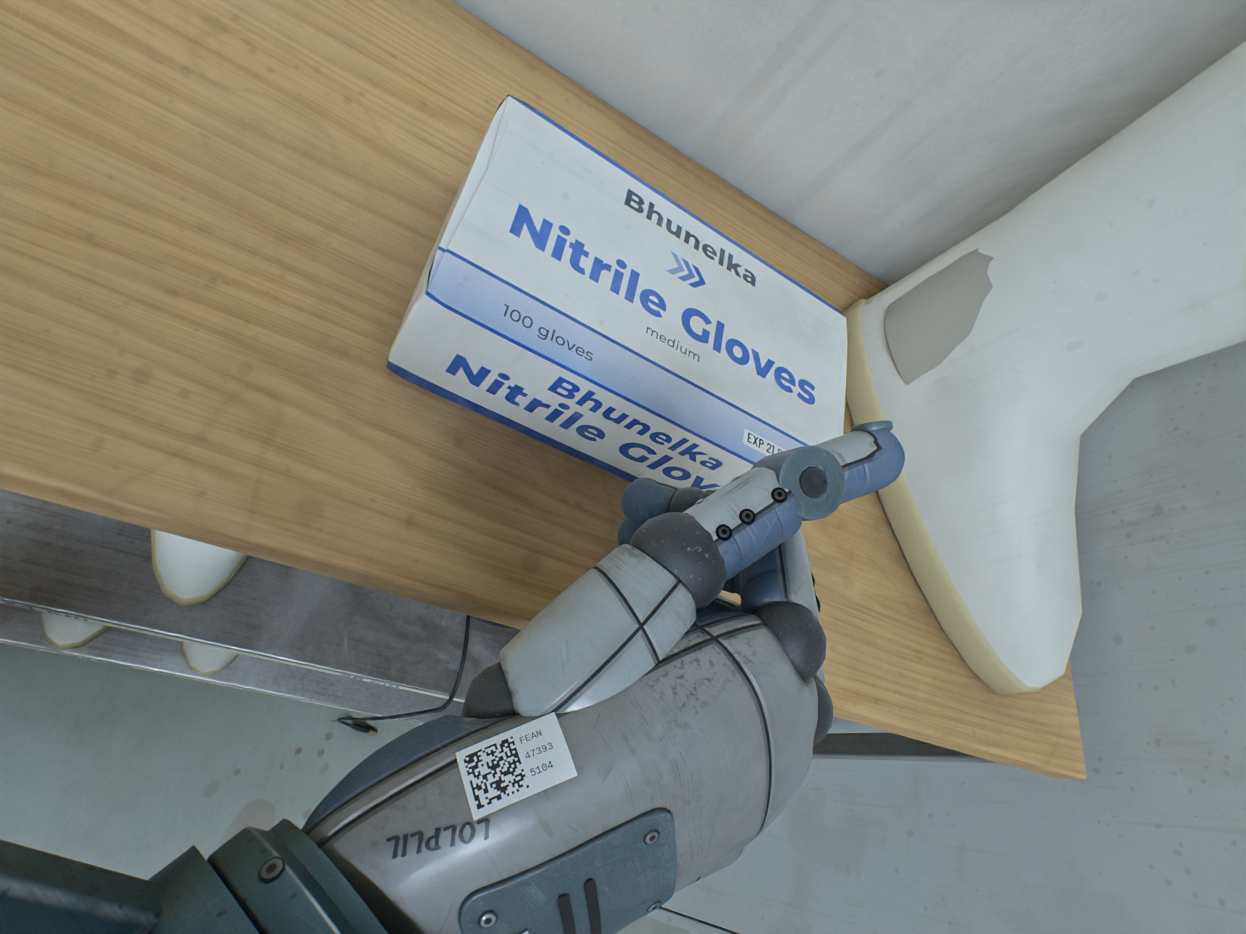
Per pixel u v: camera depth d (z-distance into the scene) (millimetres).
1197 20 357
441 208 346
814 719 143
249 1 328
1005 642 416
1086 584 557
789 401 334
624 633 129
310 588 636
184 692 958
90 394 244
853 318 467
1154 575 518
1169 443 540
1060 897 500
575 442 324
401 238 329
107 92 281
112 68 285
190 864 109
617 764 121
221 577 574
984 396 384
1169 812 464
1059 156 432
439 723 129
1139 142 318
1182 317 319
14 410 232
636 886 128
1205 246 299
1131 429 569
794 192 483
